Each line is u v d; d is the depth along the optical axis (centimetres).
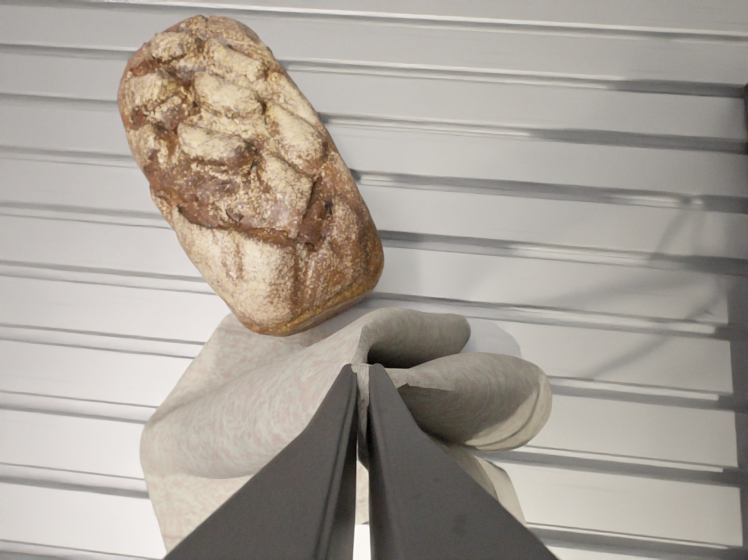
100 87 35.2
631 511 27.6
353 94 34.3
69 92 35.3
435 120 33.7
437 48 34.9
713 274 30.5
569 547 27.3
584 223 31.6
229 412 17.3
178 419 22.9
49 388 30.4
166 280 33.0
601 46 34.5
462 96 34.0
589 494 27.9
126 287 31.7
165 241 32.4
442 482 6.4
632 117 33.1
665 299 30.2
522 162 32.7
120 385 30.3
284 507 5.9
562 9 35.3
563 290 30.6
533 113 33.5
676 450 28.2
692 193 31.7
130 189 33.3
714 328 30.9
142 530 28.3
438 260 31.4
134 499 28.8
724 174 32.0
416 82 34.4
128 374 30.4
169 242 32.3
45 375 30.6
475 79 35.3
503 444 22.6
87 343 32.2
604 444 28.5
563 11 35.2
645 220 31.4
